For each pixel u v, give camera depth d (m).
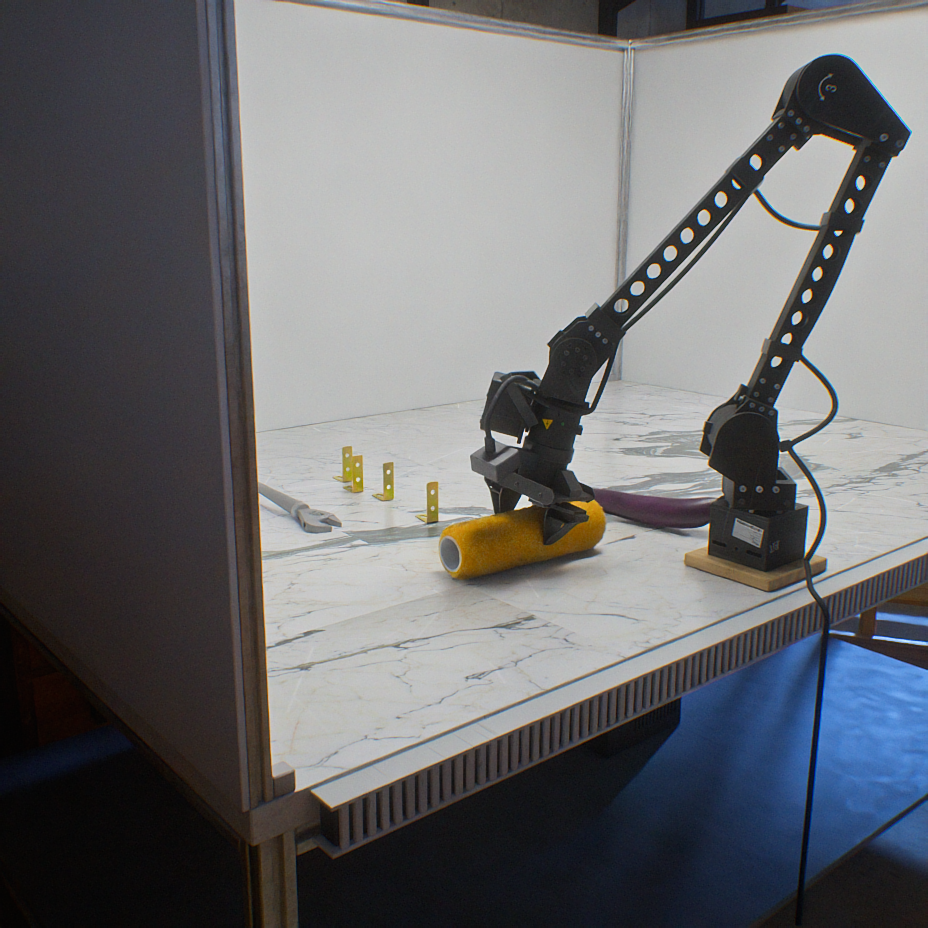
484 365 2.362
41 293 0.907
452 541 1.217
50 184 0.846
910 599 2.889
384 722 0.869
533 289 2.417
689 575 1.224
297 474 1.690
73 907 1.384
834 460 1.795
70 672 1.079
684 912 1.377
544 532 1.225
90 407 0.854
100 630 0.925
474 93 2.196
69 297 0.852
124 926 1.347
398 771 0.799
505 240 2.331
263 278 1.956
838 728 1.870
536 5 2.844
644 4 3.107
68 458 0.919
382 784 0.780
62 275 0.857
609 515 1.466
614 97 2.468
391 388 2.203
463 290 2.280
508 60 2.238
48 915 1.368
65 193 0.822
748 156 1.121
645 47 2.430
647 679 0.976
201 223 0.644
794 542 1.220
